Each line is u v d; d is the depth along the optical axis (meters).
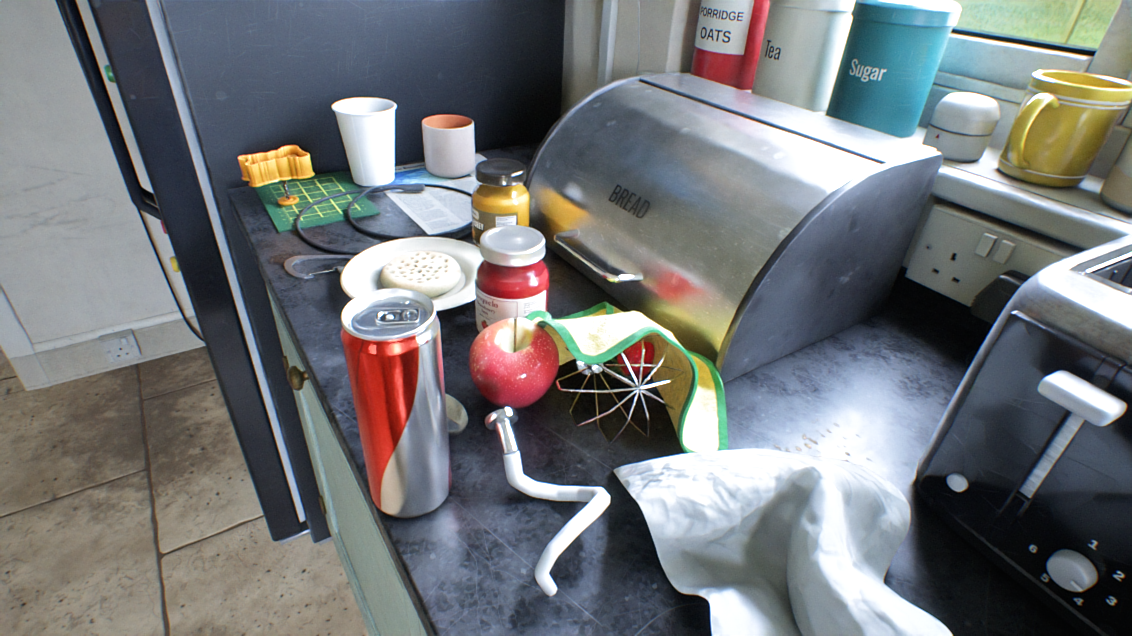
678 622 0.371
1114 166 0.562
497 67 1.072
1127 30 0.601
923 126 0.772
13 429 1.699
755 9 0.838
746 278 0.534
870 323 0.667
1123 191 0.549
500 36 1.048
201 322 1.007
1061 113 0.569
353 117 0.857
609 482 0.461
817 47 0.761
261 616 1.289
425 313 0.369
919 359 0.614
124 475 1.586
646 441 0.499
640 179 0.652
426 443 0.391
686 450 0.481
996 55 0.698
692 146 0.639
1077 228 0.548
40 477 1.566
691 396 0.470
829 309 0.610
